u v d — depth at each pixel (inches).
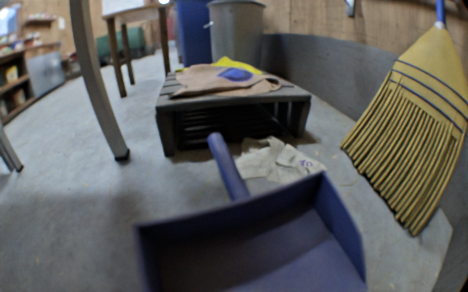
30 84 47.78
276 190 7.29
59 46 72.44
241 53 30.86
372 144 9.61
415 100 5.12
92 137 17.51
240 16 25.94
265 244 7.50
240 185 7.87
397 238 5.11
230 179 8.18
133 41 112.05
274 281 5.73
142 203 10.07
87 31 7.30
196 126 19.14
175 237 7.19
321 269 5.66
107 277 5.60
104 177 11.94
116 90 36.23
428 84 3.60
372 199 8.53
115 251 7.03
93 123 20.96
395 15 6.31
